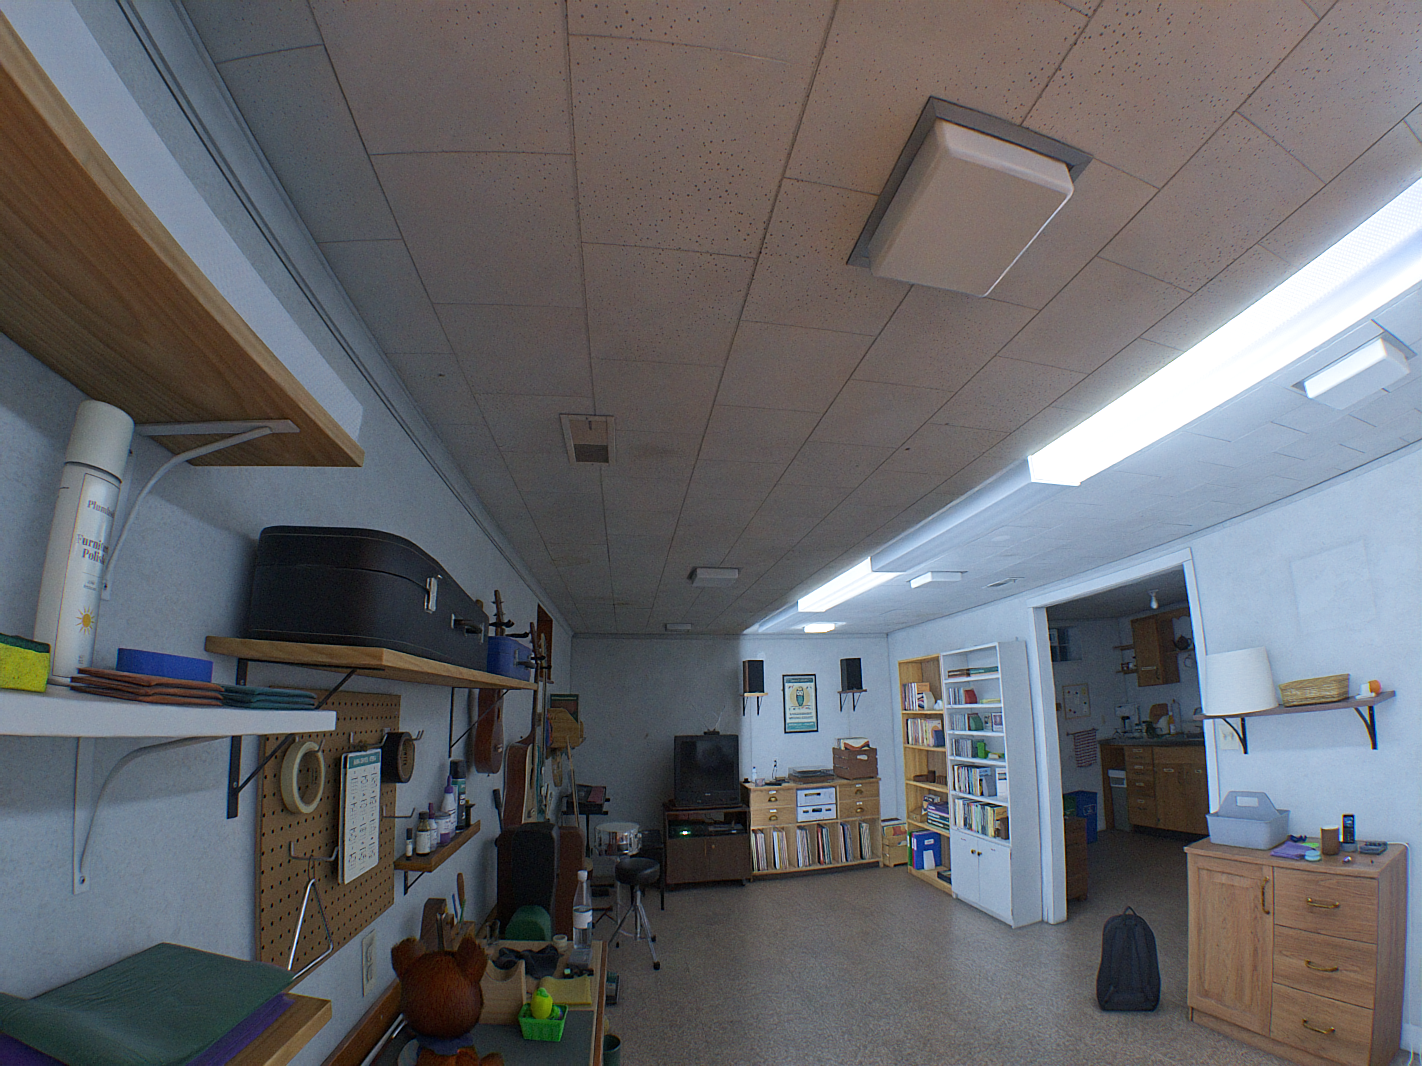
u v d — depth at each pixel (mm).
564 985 1310
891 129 642
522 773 2456
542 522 2169
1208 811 3961
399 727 1266
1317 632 1721
